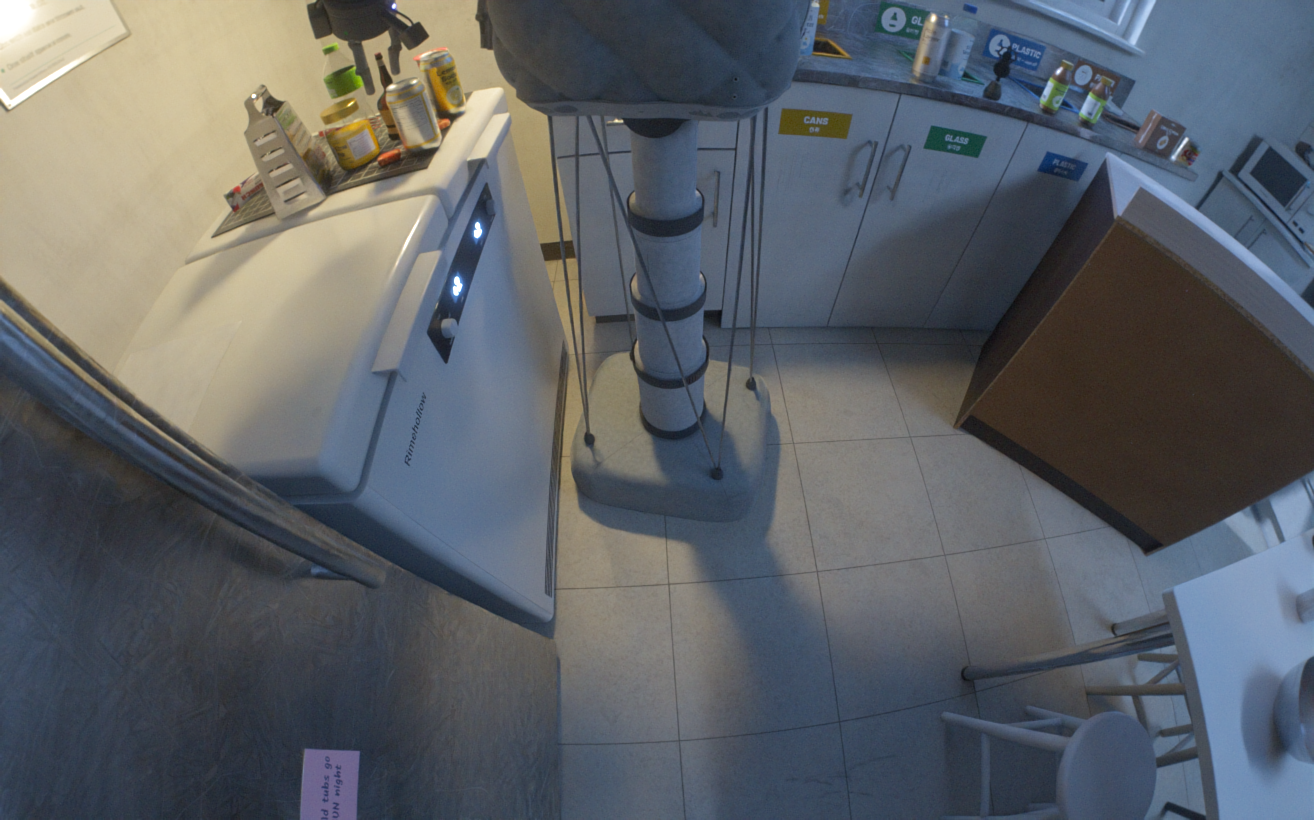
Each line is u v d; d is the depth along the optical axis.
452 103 0.670
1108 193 0.797
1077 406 1.084
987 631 1.140
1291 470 0.685
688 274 0.782
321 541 0.268
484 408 0.778
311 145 0.544
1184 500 1.000
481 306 0.765
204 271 0.513
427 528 0.552
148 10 0.336
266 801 0.207
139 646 0.147
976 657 1.107
